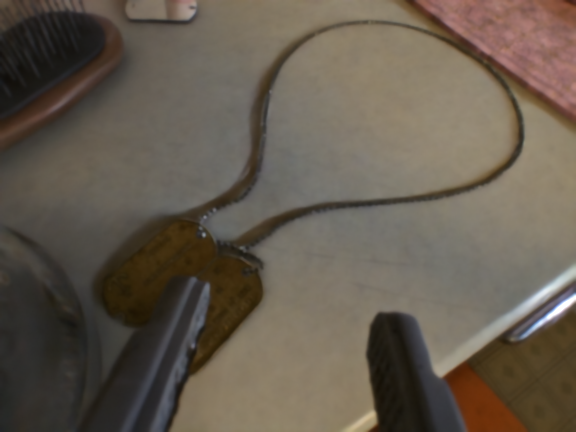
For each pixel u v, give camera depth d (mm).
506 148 217
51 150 191
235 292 159
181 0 257
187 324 89
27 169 184
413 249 179
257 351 151
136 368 76
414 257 177
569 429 859
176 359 80
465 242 184
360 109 223
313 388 146
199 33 245
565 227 193
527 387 897
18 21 237
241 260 165
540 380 908
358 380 149
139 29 242
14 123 178
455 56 255
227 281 161
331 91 228
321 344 154
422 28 264
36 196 177
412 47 256
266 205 185
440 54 255
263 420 139
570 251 186
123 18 247
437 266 176
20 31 196
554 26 274
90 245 167
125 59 228
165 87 219
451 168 206
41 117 184
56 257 163
